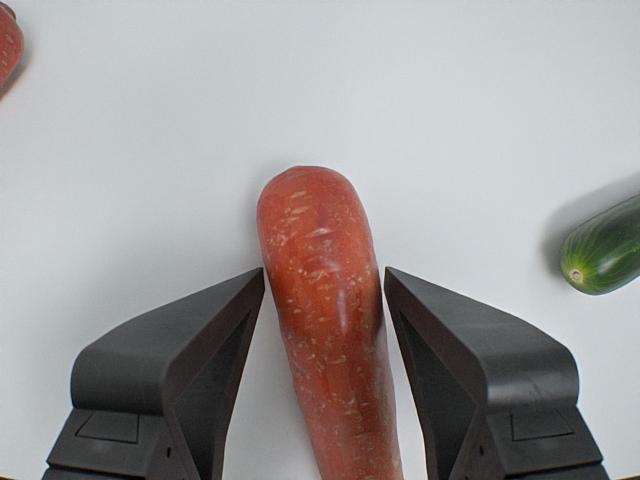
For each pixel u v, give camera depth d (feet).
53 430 0.436
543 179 0.644
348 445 0.402
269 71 0.585
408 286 0.388
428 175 0.601
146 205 0.513
